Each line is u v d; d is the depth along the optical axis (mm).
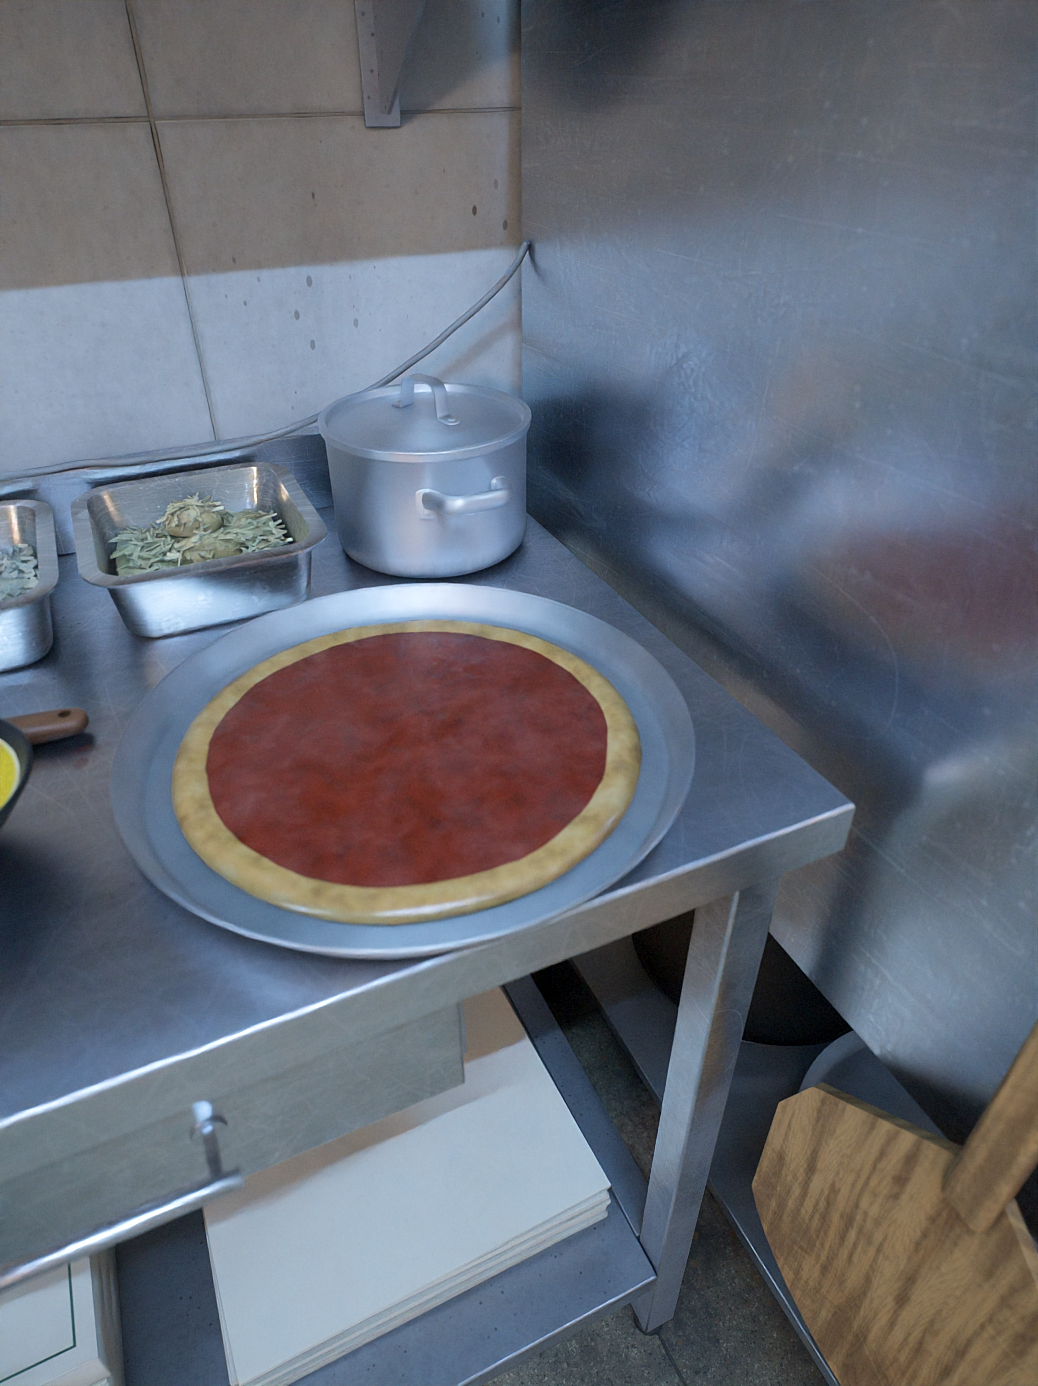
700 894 541
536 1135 1012
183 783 557
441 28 768
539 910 492
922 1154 582
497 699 633
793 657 631
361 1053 528
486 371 951
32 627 668
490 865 505
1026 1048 468
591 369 787
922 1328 627
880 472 516
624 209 681
